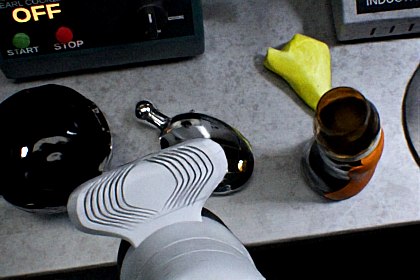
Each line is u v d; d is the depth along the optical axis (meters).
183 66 0.846
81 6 0.741
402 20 0.801
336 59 0.846
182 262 0.364
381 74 0.841
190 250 0.378
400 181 0.807
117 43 0.779
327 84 0.809
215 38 0.855
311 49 0.815
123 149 0.820
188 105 0.833
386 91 0.835
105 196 0.422
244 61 0.847
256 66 0.845
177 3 0.752
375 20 0.799
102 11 0.748
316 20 0.859
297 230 0.793
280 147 0.819
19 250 0.791
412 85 0.828
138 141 0.822
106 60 0.809
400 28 0.820
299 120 0.827
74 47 0.777
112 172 0.432
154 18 0.729
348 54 0.848
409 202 0.800
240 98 0.835
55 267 0.785
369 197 0.802
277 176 0.810
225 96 0.835
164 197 0.428
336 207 0.800
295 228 0.794
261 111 0.830
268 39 0.854
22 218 0.800
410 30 0.827
